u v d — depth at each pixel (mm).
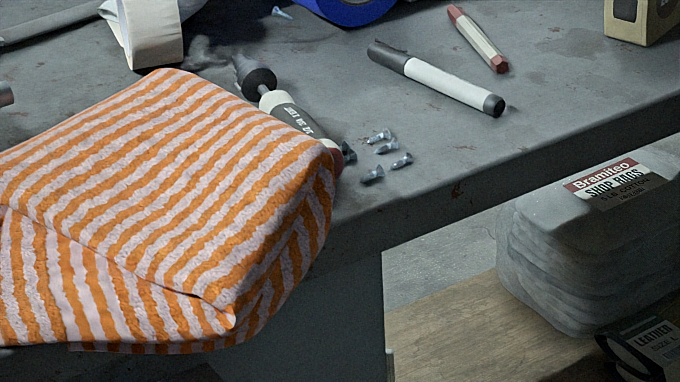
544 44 1237
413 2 1316
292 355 1103
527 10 1292
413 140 1117
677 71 1187
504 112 1145
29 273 960
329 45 1254
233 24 1297
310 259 1002
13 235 990
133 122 1049
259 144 998
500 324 2031
